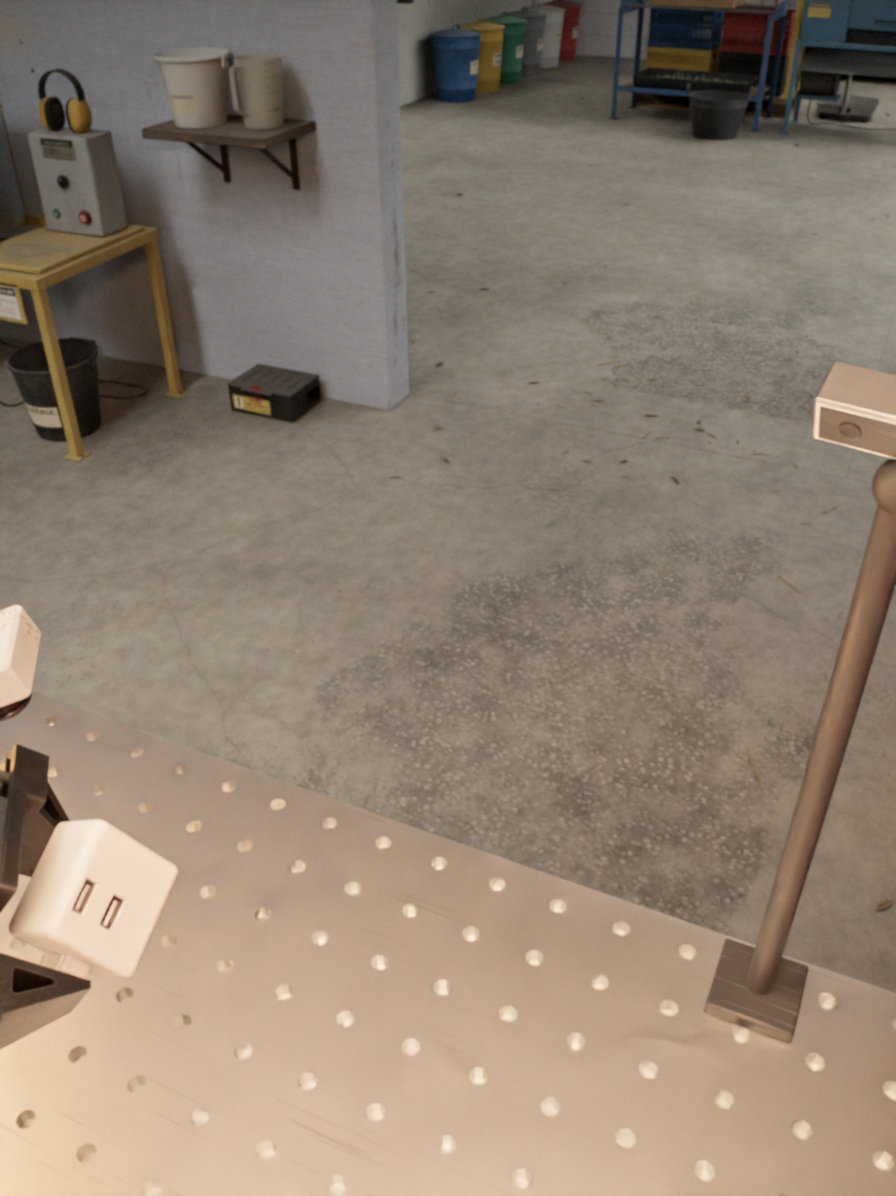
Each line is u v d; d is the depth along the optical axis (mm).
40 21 3272
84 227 3199
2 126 3215
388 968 731
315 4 2869
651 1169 613
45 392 3235
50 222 3246
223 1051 679
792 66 6979
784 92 7226
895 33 6734
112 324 3858
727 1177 608
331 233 3251
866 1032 685
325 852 818
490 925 760
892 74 6781
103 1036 688
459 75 8118
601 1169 614
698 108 6954
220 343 3687
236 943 749
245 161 3239
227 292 3550
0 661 337
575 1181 608
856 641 517
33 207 3711
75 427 3218
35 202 3695
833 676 539
